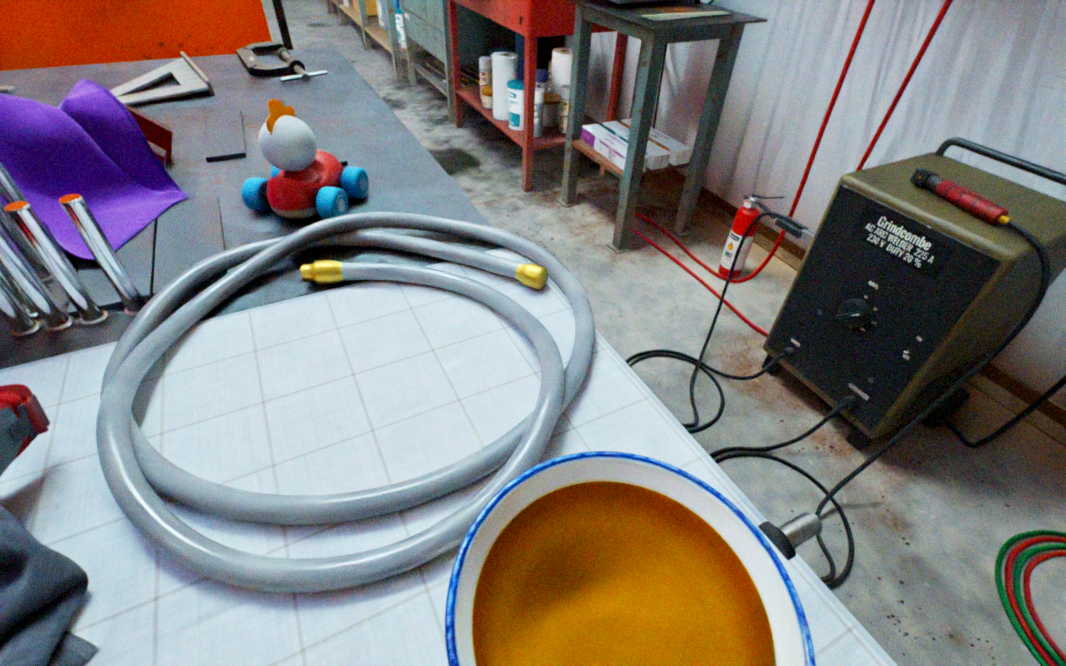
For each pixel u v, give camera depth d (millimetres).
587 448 293
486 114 2565
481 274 418
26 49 1279
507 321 374
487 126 3031
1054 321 1380
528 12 1910
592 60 2861
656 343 1642
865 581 1095
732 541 195
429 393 319
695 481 204
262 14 1448
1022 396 1502
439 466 280
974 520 1213
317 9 5414
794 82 1833
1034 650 996
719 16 1644
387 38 3857
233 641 213
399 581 234
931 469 1317
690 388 1480
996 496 1264
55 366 325
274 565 224
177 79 737
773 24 1845
